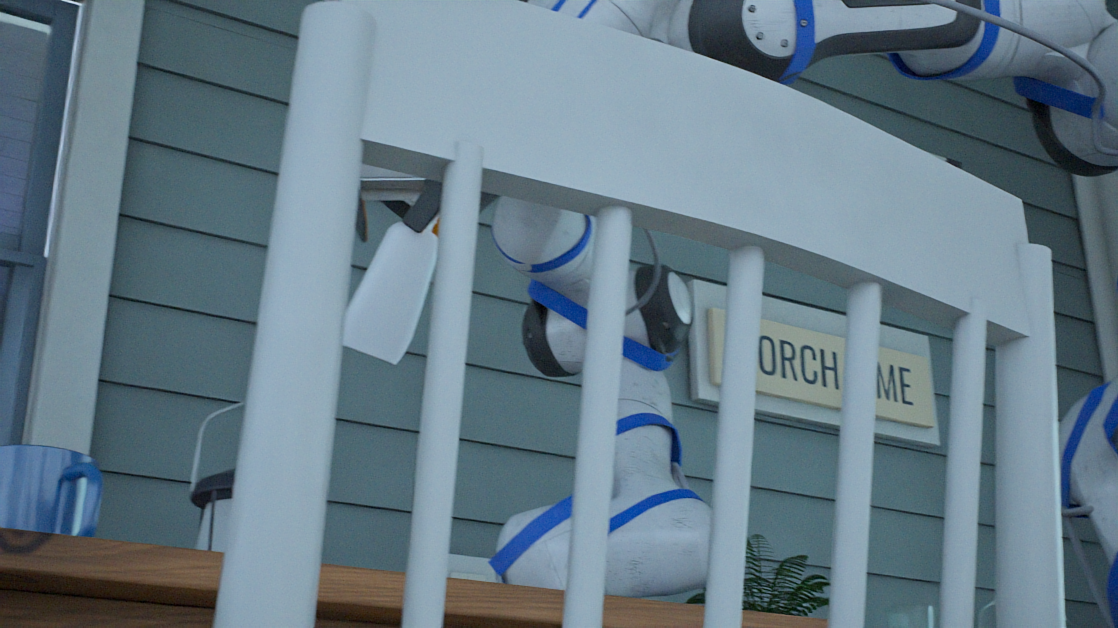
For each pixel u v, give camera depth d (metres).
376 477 2.584
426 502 0.491
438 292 0.509
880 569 3.140
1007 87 3.974
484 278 2.847
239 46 2.733
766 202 0.588
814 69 3.574
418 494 0.494
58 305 2.351
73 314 2.359
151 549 0.837
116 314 2.436
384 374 2.665
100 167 2.468
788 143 0.608
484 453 2.724
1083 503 1.210
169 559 0.841
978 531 3.351
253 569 0.451
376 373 2.657
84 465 0.978
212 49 2.698
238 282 2.569
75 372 2.329
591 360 0.542
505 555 1.602
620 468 1.650
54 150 2.499
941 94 3.816
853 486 0.603
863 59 3.697
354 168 0.498
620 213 0.554
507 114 0.537
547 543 1.584
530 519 1.613
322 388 0.473
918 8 1.180
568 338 1.788
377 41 0.520
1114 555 1.152
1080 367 3.734
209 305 2.521
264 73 2.738
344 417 2.586
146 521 2.344
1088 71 1.140
